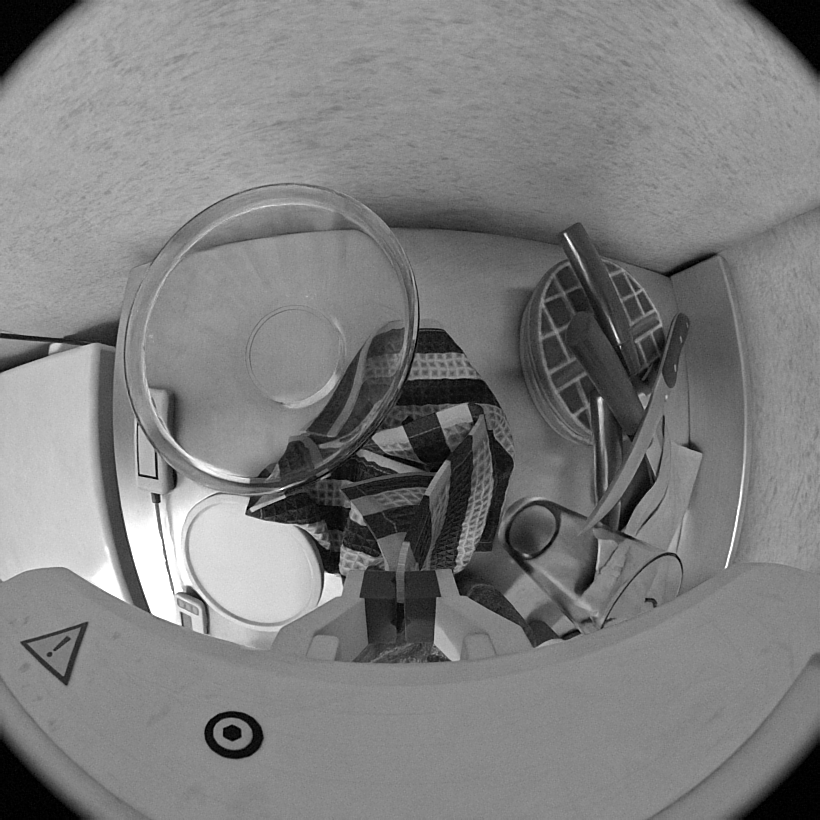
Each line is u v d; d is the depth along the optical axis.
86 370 0.236
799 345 0.121
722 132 0.063
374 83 0.102
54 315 0.244
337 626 0.057
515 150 0.156
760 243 0.141
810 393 0.111
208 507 0.176
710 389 0.240
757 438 0.186
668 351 0.208
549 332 0.214
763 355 0.173
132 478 0.209
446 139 0.151
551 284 0.216
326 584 0.228
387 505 0.136
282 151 0.147
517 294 0.253
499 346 0.249
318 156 0.160
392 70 0.093
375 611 0.068
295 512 0.169
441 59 0.085
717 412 0.230
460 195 0.216
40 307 0.202
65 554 0.216
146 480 0.195
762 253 0.143
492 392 0.248
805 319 0.107
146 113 0.069
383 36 0.068
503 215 0.242
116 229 0.159
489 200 0.221
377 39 0.070
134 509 0.208
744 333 0.197
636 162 0.135
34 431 0.215
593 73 0.073
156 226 0.183
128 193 0.127
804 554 0.090
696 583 0.223
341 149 0.156
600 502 0.155
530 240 0.258
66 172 0.065
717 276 0.203
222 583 0.176
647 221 0.204
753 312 0.178
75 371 0.233
